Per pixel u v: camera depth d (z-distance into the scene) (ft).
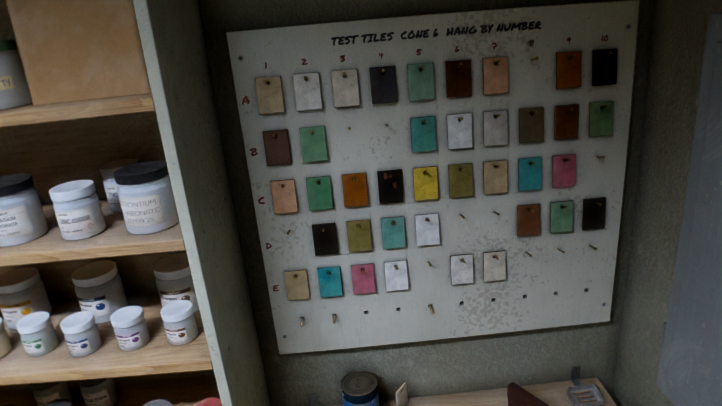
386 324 3.872
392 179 3.452
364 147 3.393
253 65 3.178
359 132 3.356
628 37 3.223
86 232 2.797
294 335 3.867
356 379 3.975
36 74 2.587
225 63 3.266
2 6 3.050
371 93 3.243
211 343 2.909
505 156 3.460
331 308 3.801
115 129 3.349
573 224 3.660
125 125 3.343
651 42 3.338
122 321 3.035
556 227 3.623
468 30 3.167
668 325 2.863
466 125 3.347
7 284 3.332
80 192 2.738
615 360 4.232
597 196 3.594
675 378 2.814
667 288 3.419
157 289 3.768
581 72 3.288
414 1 3.192
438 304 3.833
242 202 3.594
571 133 3.390
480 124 3.376
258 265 3.768
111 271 3.419
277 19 3.190
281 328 3.841
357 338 3.903
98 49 2.575
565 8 3.146
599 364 4.237
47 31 2.532
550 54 3.240
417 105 3.313
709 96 2.358
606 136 3.445
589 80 3.308
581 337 4.131
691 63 2.958
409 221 3.590
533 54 3.235
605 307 3.919
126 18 2.518
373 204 3.534
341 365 4.108
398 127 3.357
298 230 3.574
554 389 4.175
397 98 3.292
